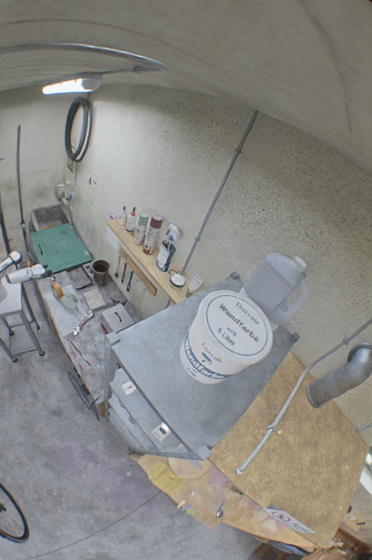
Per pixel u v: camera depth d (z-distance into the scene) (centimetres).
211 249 97.2
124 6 5.8
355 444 57.2
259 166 66.1
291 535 40.2
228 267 93.7
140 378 49.9
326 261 61.4
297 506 37.3
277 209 68.2
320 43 5.4
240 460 47.4
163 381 51.4
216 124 69.5
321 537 25.8
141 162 109.3
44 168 192.8
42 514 85.1
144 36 14.5
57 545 64.1
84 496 118.0
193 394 51.5
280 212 67.8
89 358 134.1
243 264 87.5
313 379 76.0
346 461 50.9
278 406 63.1
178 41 15.8
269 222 72.4
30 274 116.8
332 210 53.9
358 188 44.5
